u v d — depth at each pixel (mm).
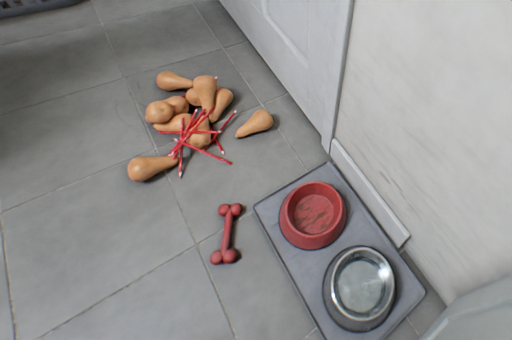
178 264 754
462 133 508
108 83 1043
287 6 867
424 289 804
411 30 508
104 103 993
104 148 901
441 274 757
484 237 569
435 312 786
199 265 760
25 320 645
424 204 691
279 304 739
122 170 871
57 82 1011
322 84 877
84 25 1188
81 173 847
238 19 1289
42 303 666
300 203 889
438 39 470
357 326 710
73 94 994
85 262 724
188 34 1256
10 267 694
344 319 707
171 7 1342
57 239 743
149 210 818
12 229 739
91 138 913
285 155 990
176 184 873
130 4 1308
